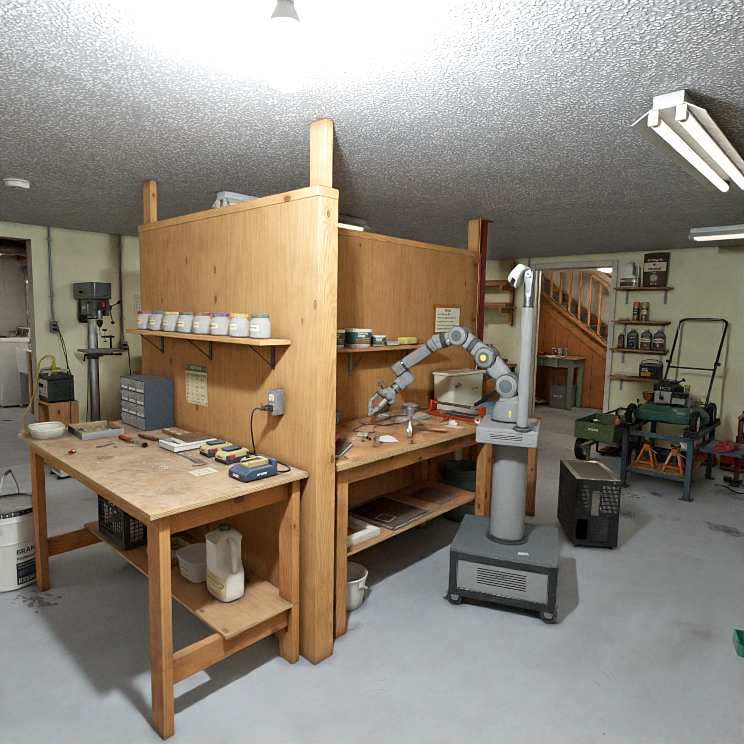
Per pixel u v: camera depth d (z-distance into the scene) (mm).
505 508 2614
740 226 3952
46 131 2157
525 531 2778
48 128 2120
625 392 5860
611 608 2610
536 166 2527
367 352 3164
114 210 3879
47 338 4793
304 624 2175
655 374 5481
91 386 4876
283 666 2138
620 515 3838
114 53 1484
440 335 2794
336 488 2257
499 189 3004
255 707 1914
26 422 6532
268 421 2259
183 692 1982
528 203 3364
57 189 3220
